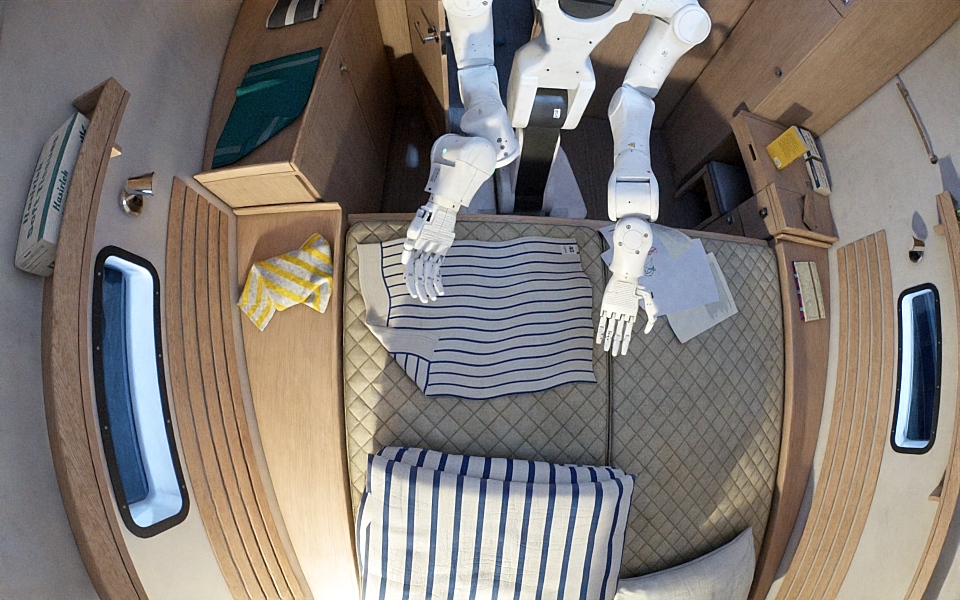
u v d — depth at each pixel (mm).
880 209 740
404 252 528
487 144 518
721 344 933
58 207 238
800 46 714
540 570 624
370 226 966
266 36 896
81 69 288
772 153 1036
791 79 842
